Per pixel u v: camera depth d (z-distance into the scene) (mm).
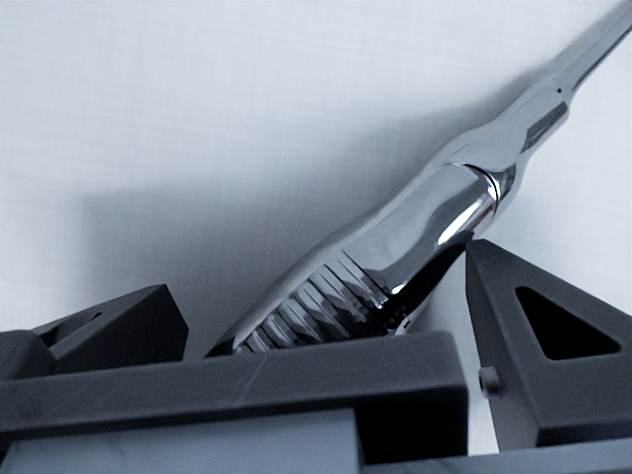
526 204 122
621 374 73
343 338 96
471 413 129
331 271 99
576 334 85
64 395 57
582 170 122
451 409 52
